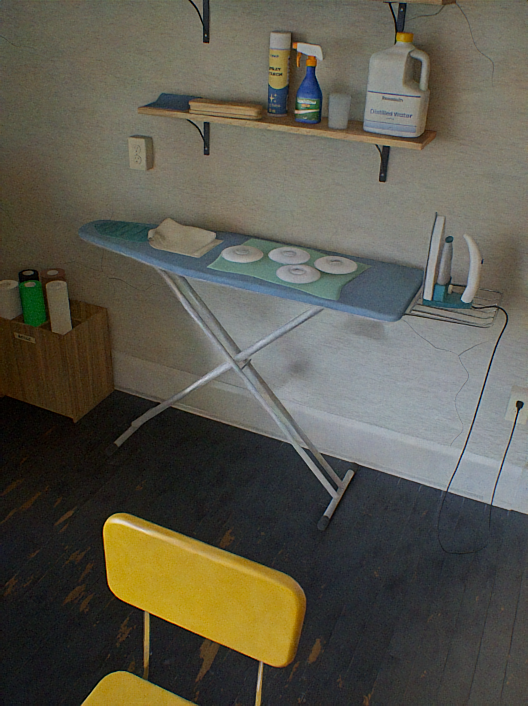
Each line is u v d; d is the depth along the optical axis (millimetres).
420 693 1821
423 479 2576
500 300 1957
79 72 2438
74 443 2728
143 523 1174
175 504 2442
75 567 2171
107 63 2372
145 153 2476
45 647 1910
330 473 2492
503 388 2288
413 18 1888
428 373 2387
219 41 2162
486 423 2377
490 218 2051
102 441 2745
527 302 2119
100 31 2326
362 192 2190
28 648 1904
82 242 2805
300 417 2706
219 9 2114
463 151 1996
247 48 2134
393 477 2607
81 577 2137
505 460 2411
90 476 2558
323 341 2516
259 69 2149
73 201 2726
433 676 1867
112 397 3021
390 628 2005
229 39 2145
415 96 1841
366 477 2603
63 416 2885
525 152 1923
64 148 2624
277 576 1082
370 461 2654
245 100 2217
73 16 2344
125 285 2810
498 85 1873
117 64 2357
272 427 2794
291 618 1088
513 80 1851
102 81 2415
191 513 2405
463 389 2355
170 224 2318
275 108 2091
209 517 2390
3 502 2418
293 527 2360
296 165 2245
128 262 2747
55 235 2852
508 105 1885
